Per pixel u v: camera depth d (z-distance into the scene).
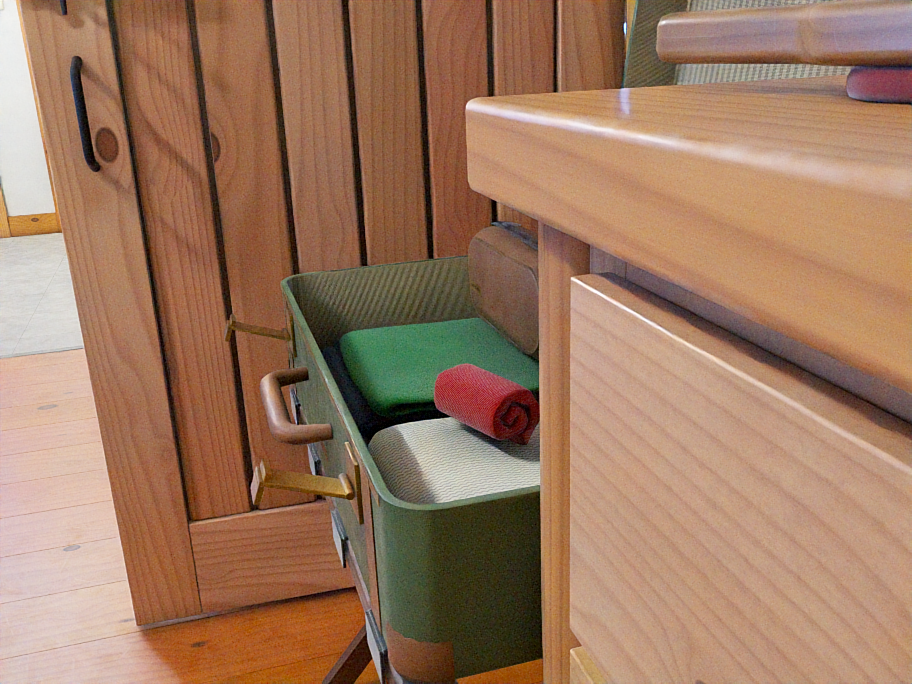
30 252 4.302
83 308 1.269
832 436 0.221
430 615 0.558
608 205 0.289
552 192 0.333
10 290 3.615
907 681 0.207
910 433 0.214
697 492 0.289
